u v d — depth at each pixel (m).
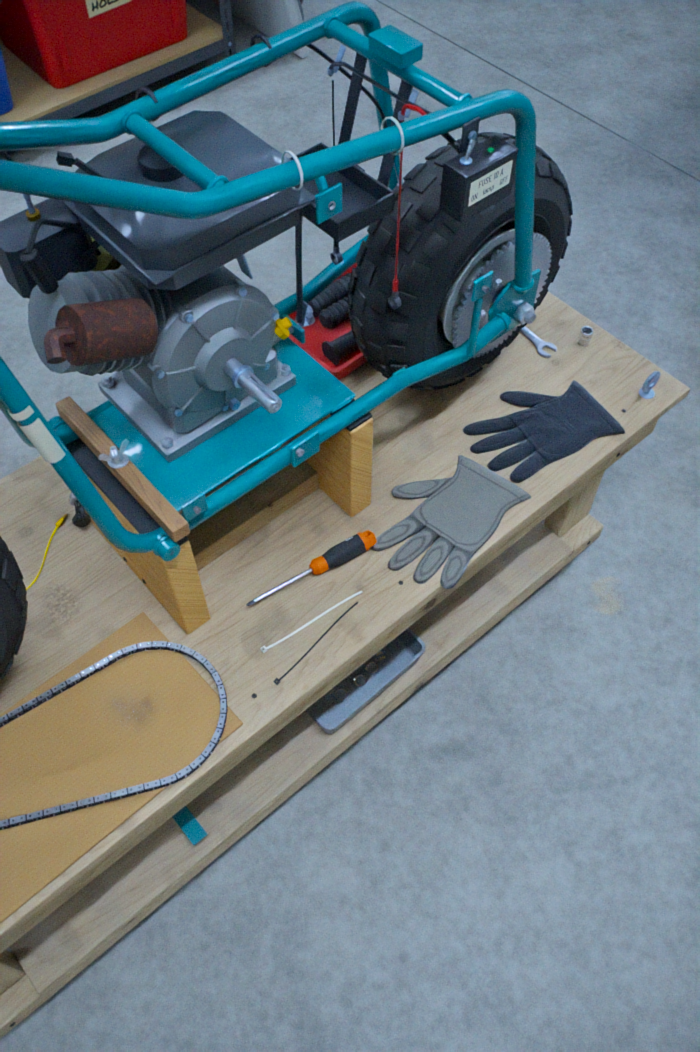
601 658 1.632
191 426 1.036
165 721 1.089
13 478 1.302
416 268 1.099
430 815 1.475
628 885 1.412
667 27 2.864
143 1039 1.298
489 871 1.425
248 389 0.959
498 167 0.877
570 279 2.202
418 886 1.413
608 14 2.911
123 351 0.843
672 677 1.610
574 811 1.478
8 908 0.971
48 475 1.304
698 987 1.332
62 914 1.280
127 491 1.051
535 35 2.841
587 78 2.701
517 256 1.092
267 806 1.378
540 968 1.347
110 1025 1.308
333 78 2.708
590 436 1.332
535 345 1.441
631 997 1.325
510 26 2.872
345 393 1.102
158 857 1.324
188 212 0.752
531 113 0.908
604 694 1.592
